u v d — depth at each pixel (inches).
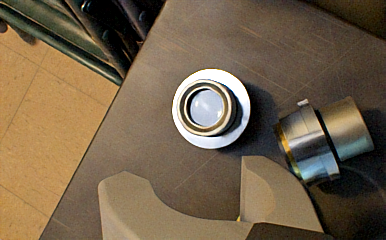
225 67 15.86
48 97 47.62
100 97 46.40
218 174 15.85
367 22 20.32
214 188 15.87
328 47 15.15
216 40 15.95
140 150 16.47
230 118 13.53
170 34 16.30
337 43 15.09
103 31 22.10
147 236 7.95
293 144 13.06
